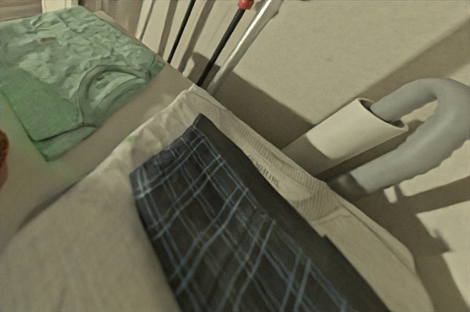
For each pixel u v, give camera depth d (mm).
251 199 175
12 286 115
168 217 148
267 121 492
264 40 447
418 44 291
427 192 255
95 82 312
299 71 412
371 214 296
